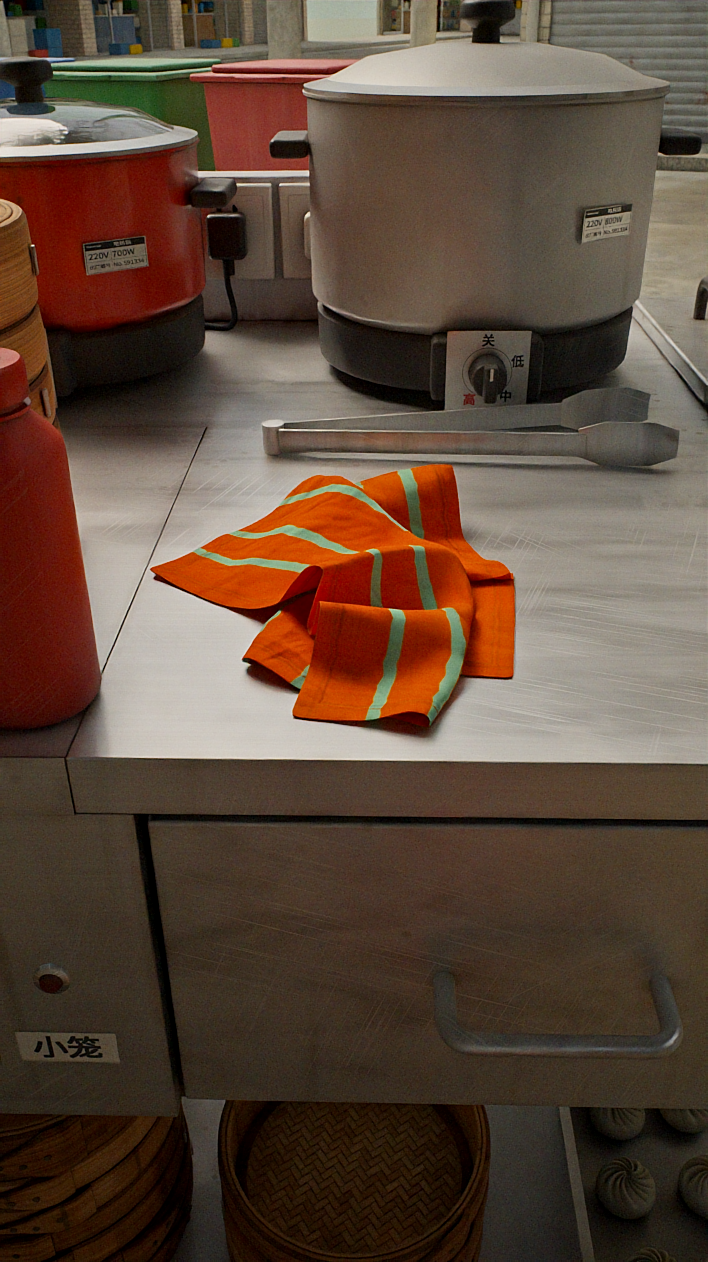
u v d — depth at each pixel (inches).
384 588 20.54
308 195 38.08
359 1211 31.63
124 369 32.62
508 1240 33.91
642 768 16.88
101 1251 30.40
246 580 21.85
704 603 21.30
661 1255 32.39
